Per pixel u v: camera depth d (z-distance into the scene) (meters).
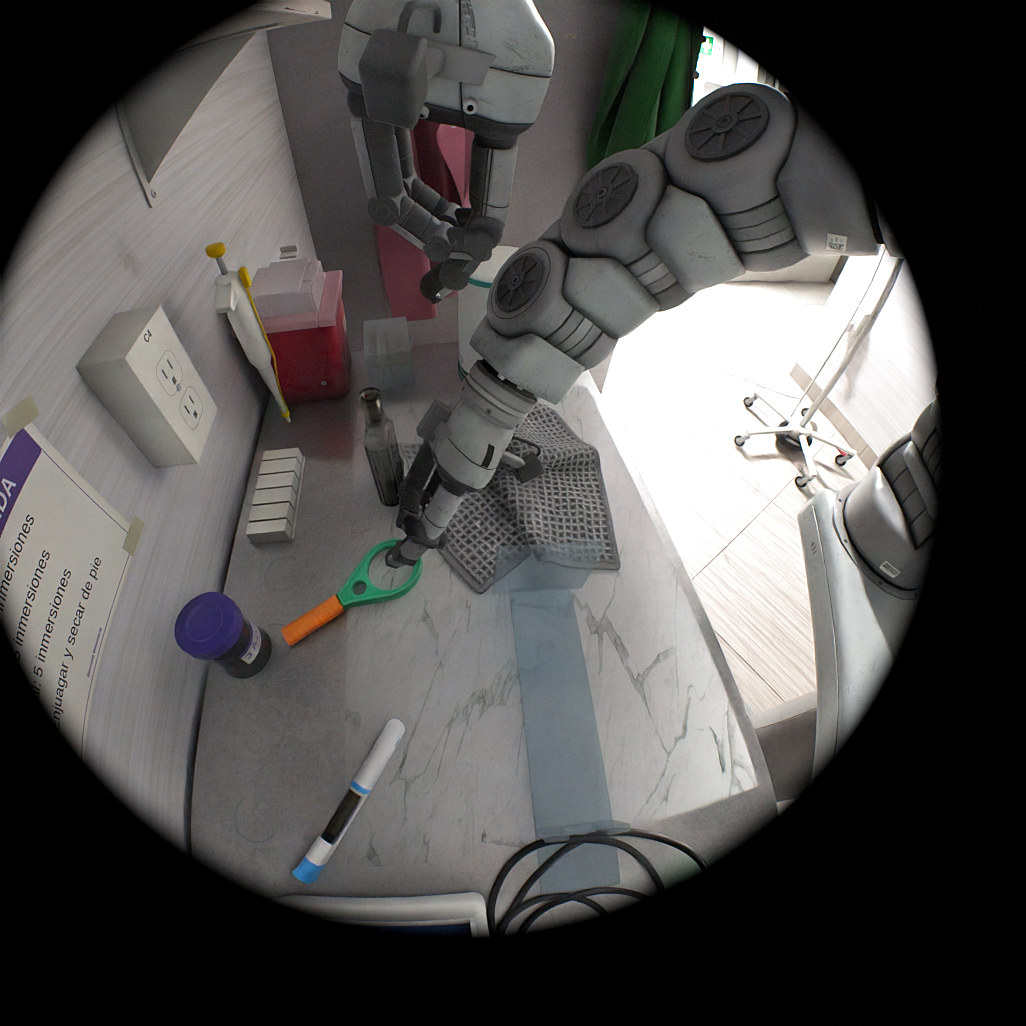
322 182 0.936
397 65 0.109
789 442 1.616
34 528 0.217
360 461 0.533
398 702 0.353
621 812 0.291
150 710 0.295
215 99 0.496
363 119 0.176
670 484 1.586
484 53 0.142
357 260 1.091
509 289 0.291
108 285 0.304
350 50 0.152
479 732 0.336
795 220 0.187
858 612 0.411
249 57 0.613
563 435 0.546
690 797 0.292
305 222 0.974
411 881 0.268
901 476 0.418
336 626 0.401
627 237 0.231
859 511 0.458
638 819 0.286
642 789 0.300
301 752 0.329
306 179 0.926
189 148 0.435
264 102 0.701
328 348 0.540
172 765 0.303
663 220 0.218
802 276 2.606
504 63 0.148
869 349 1.519
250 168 0.630
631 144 0.790
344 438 0.564
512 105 0.161
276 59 0.735
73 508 0.253
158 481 0.356
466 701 0.352
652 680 0.355
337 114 0.835
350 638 0.390
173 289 0.403
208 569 0.422
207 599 0.327
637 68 0.707
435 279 0.256
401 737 0.329
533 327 0.279
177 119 0.317
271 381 0.496
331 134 0.863
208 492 0.442
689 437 1.740
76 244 0.265
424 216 0.216
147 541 0.331
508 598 0.412
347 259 1.085
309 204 0.969
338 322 0.556
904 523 0.401
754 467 1.624
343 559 0.448
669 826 0.282
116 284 0.315
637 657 0.369
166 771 0.293
